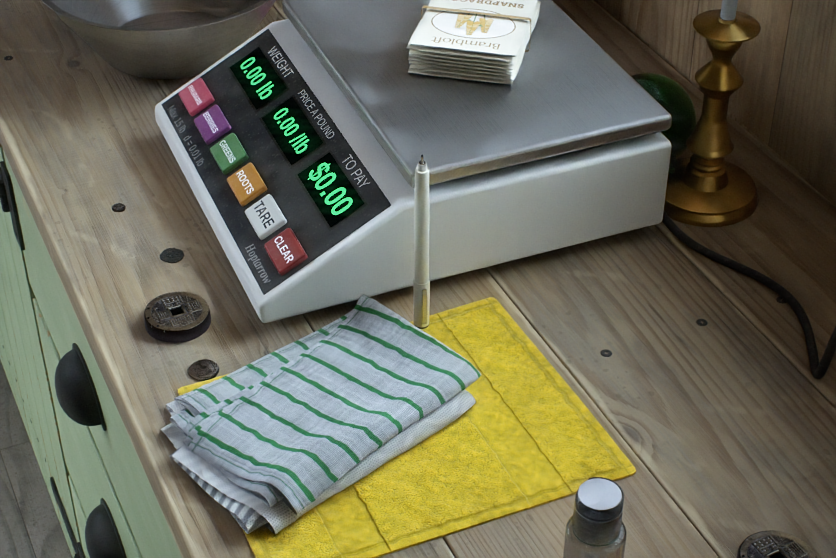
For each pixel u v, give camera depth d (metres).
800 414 1.036
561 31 1.237
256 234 1.132
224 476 0.976
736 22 1.143
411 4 1.274
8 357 2.132
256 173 1.171
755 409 1.040
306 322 1.115
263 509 0.945
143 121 1.336
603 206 1.155
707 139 1.196
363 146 1.141
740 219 1.214
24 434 2.315
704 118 1.193
